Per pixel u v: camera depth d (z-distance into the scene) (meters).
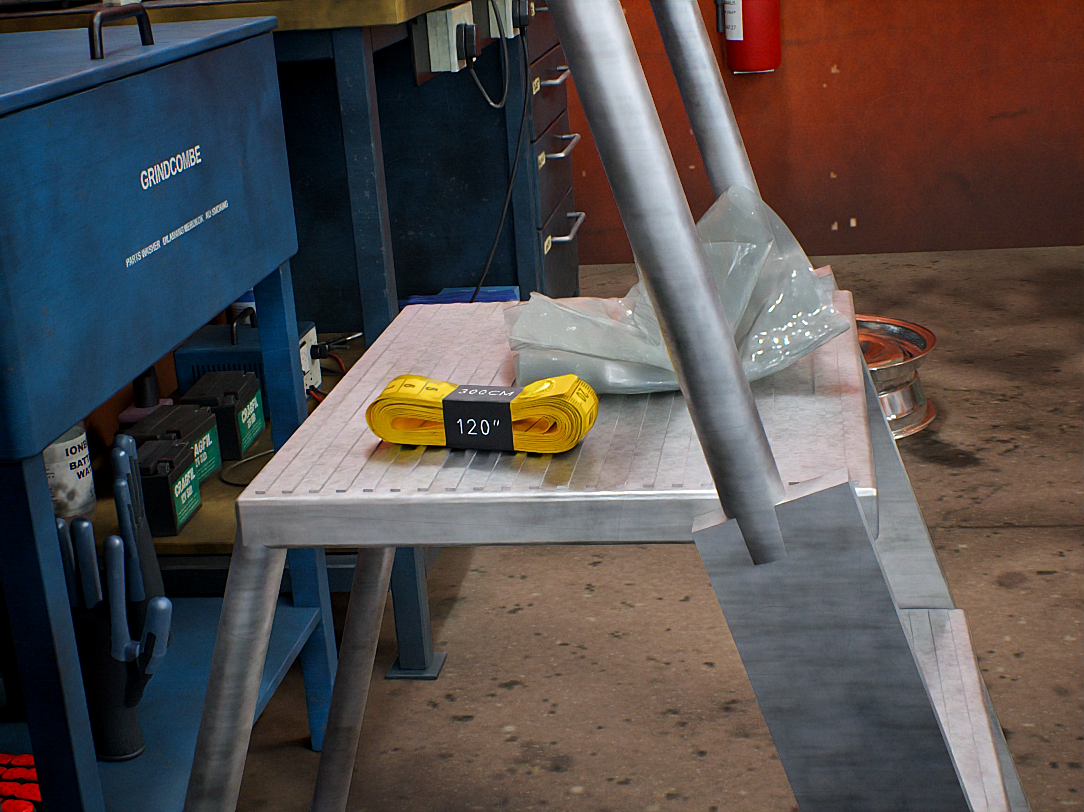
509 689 2.175
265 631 0.672
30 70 1.376
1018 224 4.341
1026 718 2.004
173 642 1.926
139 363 1.435
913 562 0.956
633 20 4.322
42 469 1.275
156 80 1.489
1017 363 3.386
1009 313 3.755
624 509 0.630
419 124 3.203
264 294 1.878
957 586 2.379
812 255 4.444
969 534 2.557
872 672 0.612
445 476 0.660
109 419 2.774
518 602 2.437
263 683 1.808
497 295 3.109
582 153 4.449
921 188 4.349
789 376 0.756
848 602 0.607
